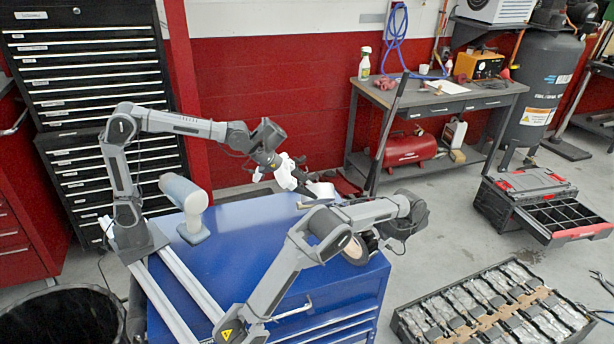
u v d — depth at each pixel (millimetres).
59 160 1738
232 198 2801
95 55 1635
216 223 1167
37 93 1633
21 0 1434
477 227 2616
